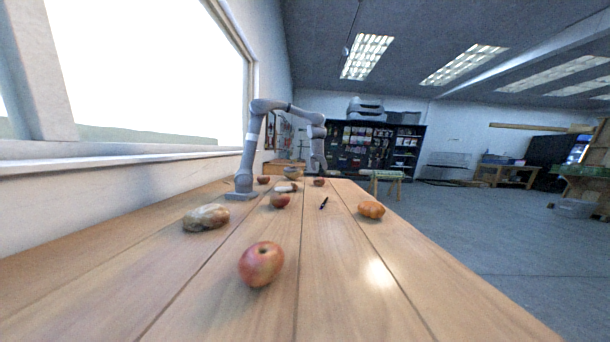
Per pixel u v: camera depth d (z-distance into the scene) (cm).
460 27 201.6
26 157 29.3
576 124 404.1
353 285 23.1
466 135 432.1
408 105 407.9
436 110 413.2
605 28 167.8
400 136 415.1
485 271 107.8
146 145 51.0
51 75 31.2
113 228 33.8
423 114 414.7
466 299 21.9
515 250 134.9
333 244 32.7
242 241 31.9
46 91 30.8
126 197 42.4
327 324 17.8
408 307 20.3
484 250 132.2
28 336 15.2
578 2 165.2
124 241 29.8
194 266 24.8
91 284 20.8
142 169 45.9
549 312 81.1
